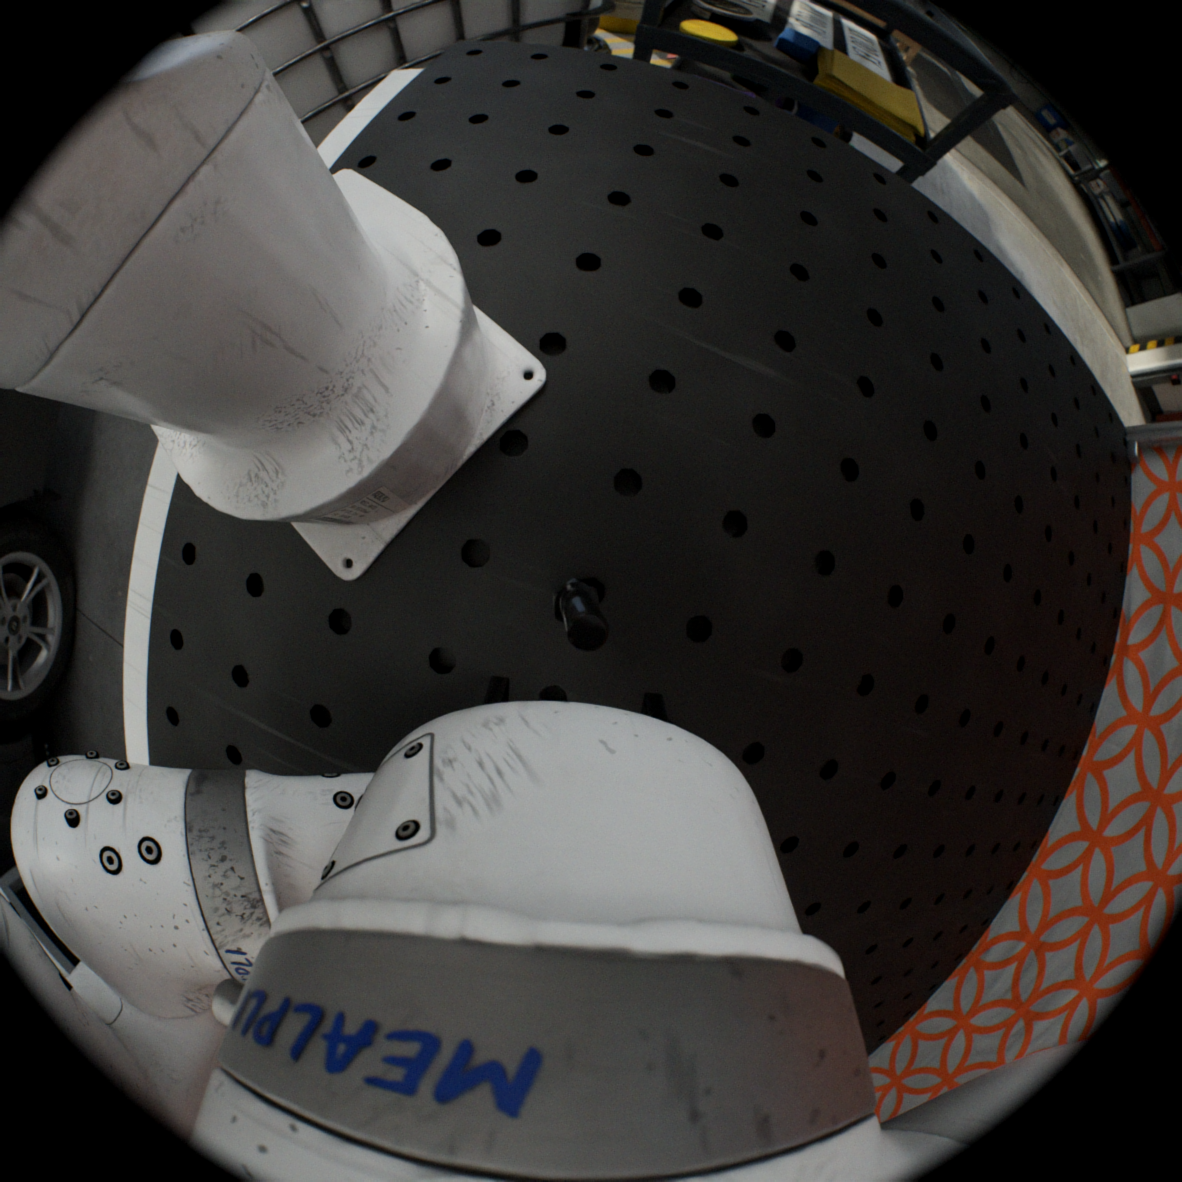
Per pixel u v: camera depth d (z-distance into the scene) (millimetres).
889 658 226
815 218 203
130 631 202
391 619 209
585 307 202
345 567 202
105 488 899
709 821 60
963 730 236
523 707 79
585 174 194
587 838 52
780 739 225
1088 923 135
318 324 88
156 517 198
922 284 209
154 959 57
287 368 90
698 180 197
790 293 206
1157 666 177
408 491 175
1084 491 231
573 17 548
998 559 227
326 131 658
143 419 71
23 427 498
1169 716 142
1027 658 236
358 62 472
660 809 59
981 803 245
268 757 211
